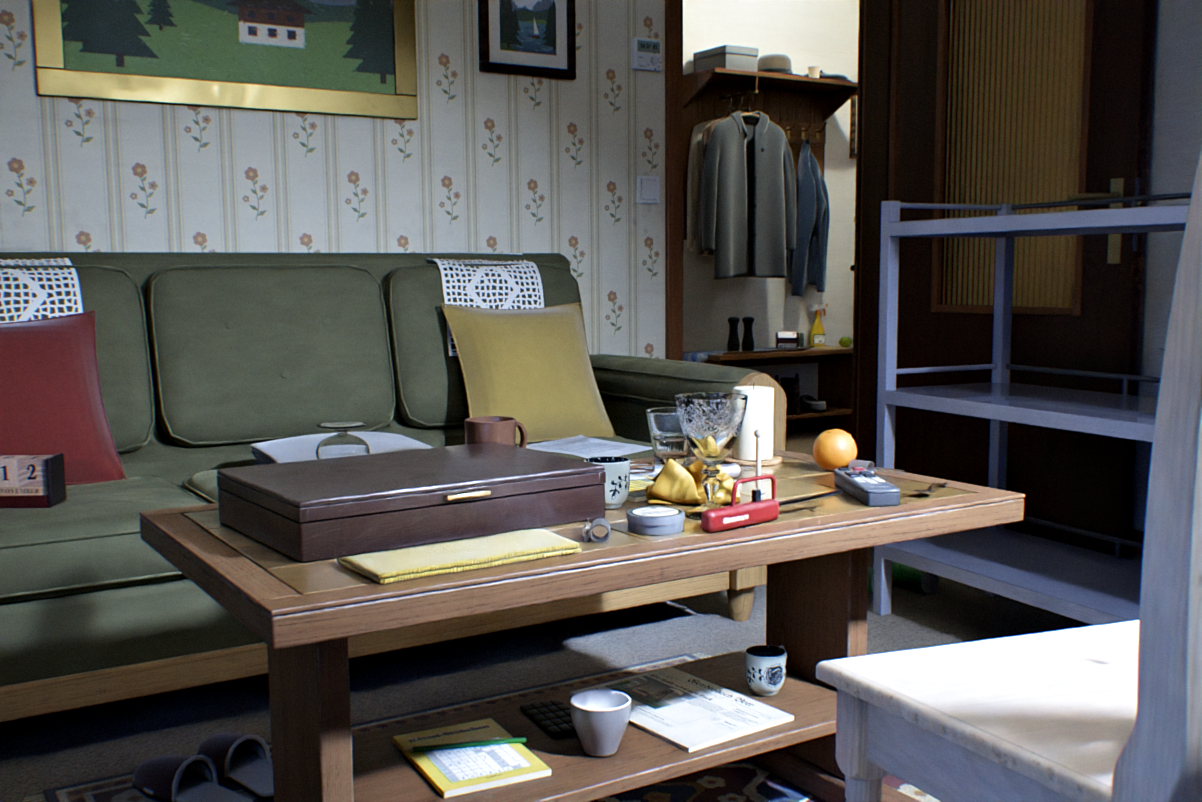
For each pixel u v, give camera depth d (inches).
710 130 229.52
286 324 113.01
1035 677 46.09
